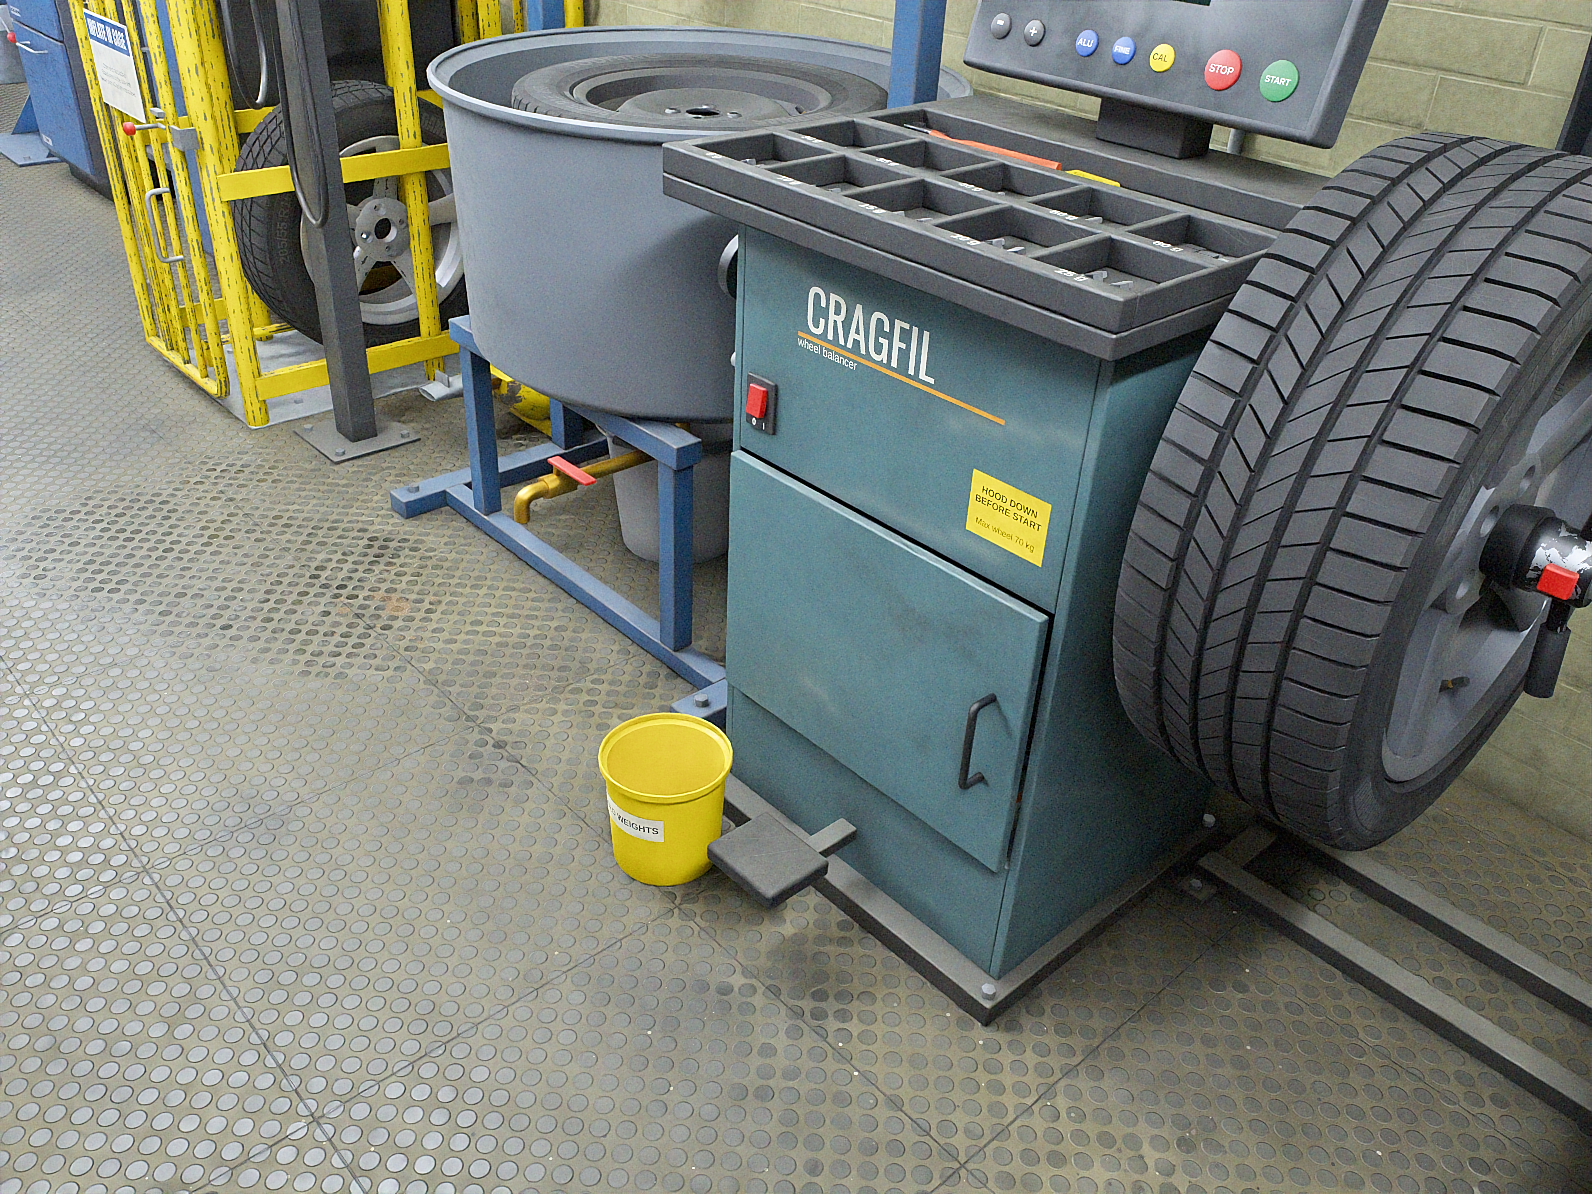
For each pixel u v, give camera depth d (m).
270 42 3.127
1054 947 1.643
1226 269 1.158
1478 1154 1.458
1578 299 0.927
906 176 1.380
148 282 3.058
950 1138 1.444
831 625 1.571
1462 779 2.023
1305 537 0.964
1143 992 1.633
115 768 1.899
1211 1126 1.473
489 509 2.503
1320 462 0.956
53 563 2.363
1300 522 0.966
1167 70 1.404
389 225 3.529
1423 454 0.922
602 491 2.696
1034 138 1.552
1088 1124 1.467
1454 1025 1.576
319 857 1.766
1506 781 1.973
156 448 2.767
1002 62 1.548
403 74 2.755
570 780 1.924
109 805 1.833
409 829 1.820
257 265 2.923
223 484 2.646
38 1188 1.344
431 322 3.048
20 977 1.572
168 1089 1.450
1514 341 0.907
